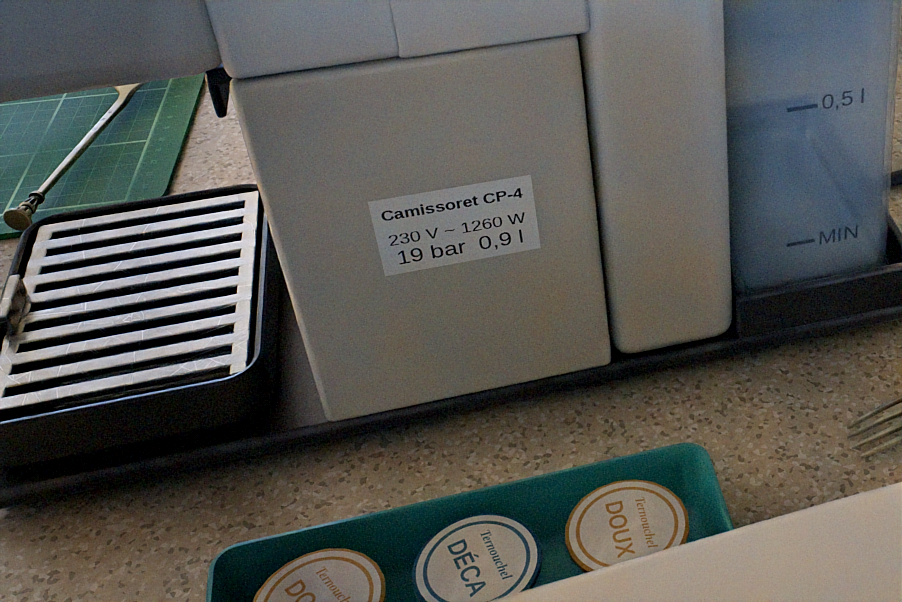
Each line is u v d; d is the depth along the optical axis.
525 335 0.429
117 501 0.416
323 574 0.354
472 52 0.366
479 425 0.445
